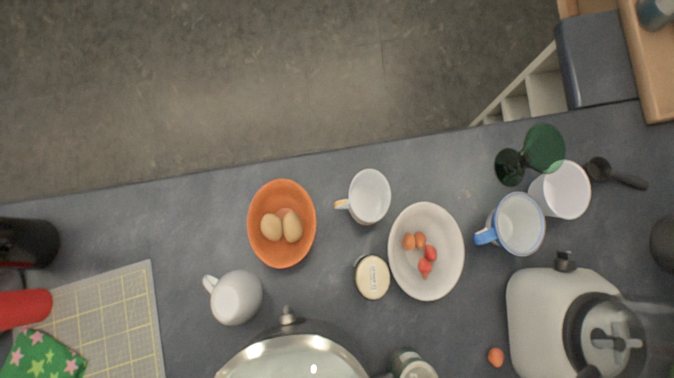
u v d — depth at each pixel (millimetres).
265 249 694
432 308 708
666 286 712
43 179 1669
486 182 737
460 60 1732
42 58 1740
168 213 732
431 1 1769
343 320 706
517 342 657
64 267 719
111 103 1712
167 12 1767
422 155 744
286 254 701
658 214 728
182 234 727
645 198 732
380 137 1687
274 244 711
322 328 598
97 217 731
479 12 1761
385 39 1746
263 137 1689
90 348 698
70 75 1729
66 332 701
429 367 593
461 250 662
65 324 703
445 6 1765
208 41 1748
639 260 718
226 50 1742
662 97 749
